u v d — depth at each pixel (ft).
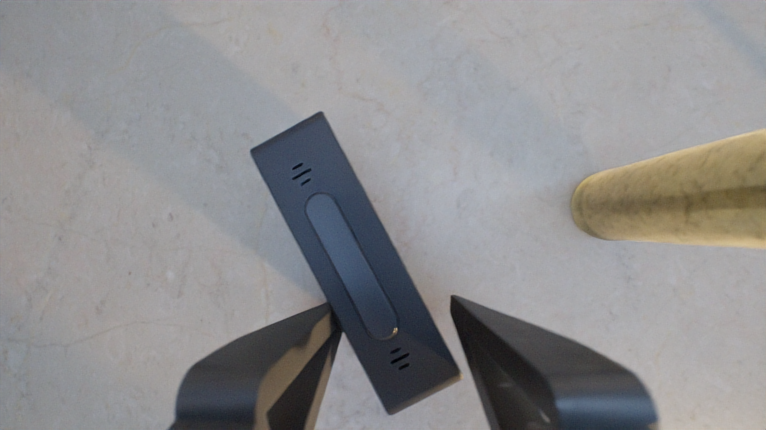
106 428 0.603
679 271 0.563
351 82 0.585
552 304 0.571
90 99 0.604
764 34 0.557
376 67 0.583
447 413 0.579
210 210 0.595
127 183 0.601
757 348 0.558
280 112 0.590
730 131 0.559
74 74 0.605
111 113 0.602
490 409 0.318
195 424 0.217
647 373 0.565
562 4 0.570
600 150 0.568
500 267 0.575
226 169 0.594
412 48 0.580
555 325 0.571
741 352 0.559
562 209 0.570
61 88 0.606
